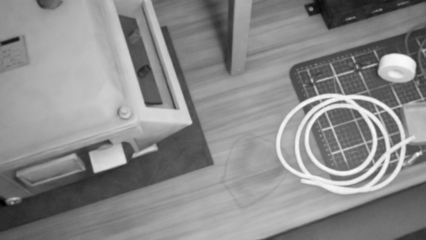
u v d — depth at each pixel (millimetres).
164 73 834
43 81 692
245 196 936
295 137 977
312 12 1076
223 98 1010
